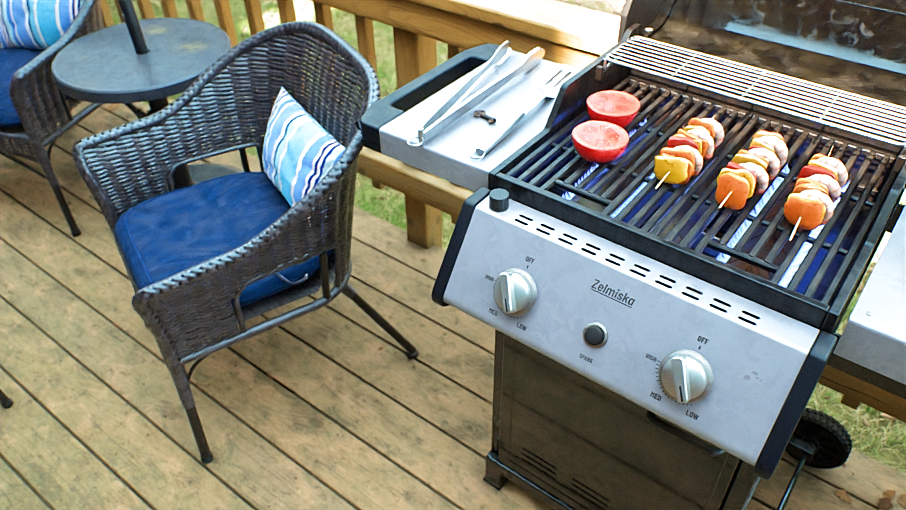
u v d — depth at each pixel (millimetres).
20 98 2159
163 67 2115
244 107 1944
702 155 1190
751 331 957
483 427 1871
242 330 1645
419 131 1284
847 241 1233
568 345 1089
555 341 1100
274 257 1560
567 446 1465
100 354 2086
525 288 1096
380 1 1901
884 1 1328
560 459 1506
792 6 1403
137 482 1764
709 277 1021
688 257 1025
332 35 1698
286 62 1867
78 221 2570
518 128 1337
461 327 2145
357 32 2074
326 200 1534
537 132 1324
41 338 2137
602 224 1092
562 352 1094
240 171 2678
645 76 1443
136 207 1864
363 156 2302
